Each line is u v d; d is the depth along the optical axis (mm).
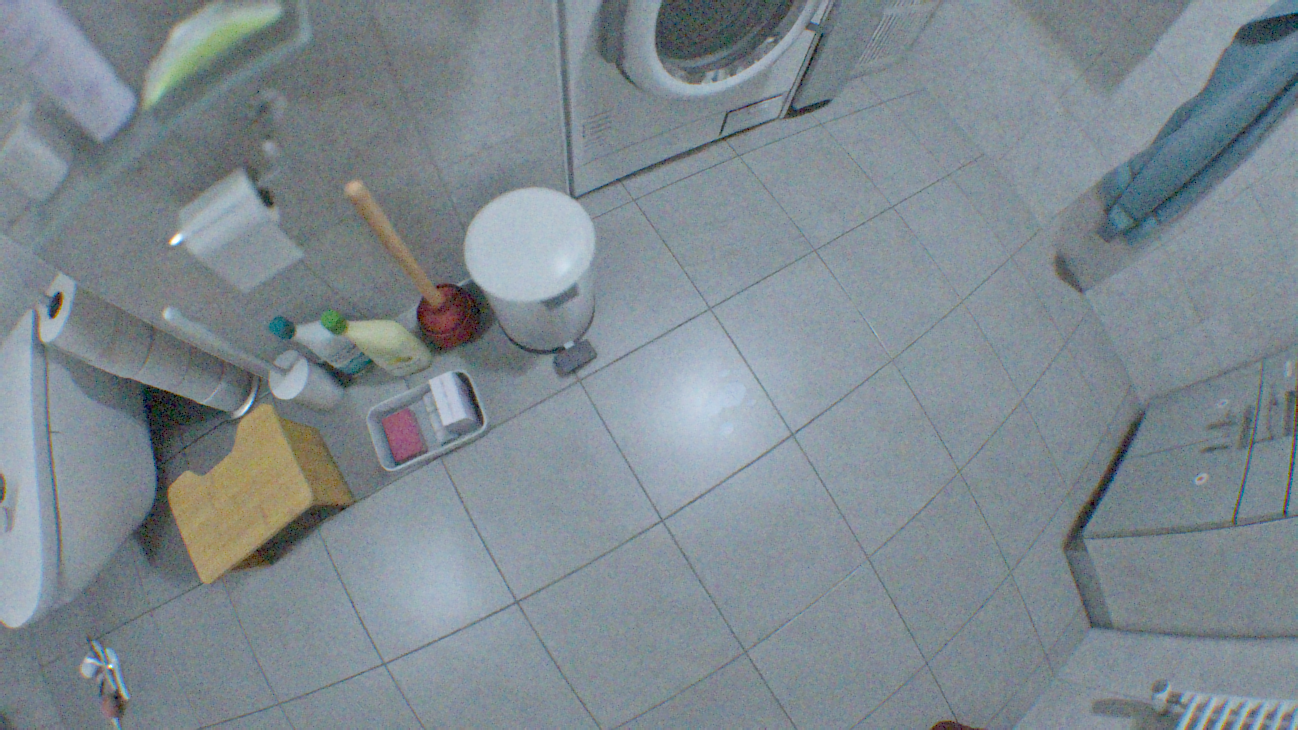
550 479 827
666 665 726
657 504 823
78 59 159
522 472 827
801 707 701
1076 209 981
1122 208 753
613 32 605
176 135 329
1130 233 776
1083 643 711
